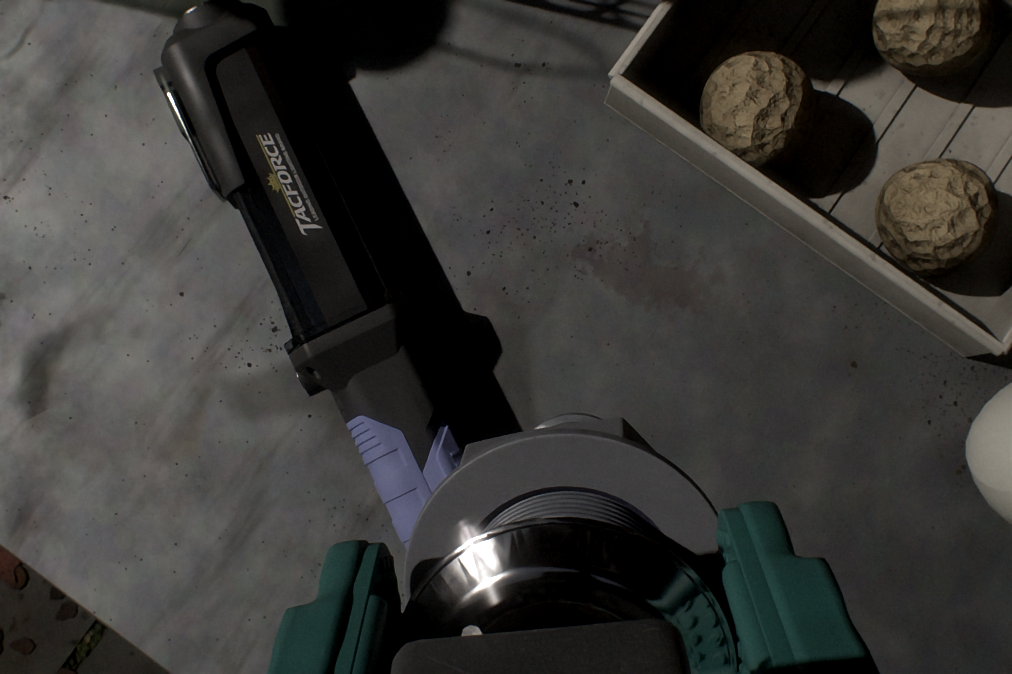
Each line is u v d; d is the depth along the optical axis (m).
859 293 0.591
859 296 0.591
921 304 0.560
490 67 0.602
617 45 0.603
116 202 0.593
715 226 0.594
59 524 0.576
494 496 0.236
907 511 0.581
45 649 1.388
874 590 0.577
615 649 0.124
